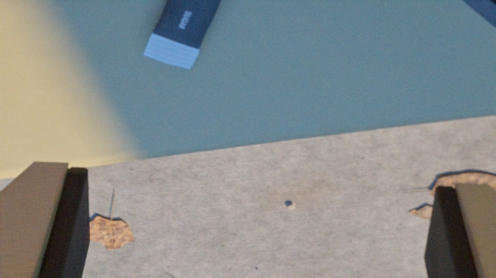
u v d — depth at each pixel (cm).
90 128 29.8
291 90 27.5
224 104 28.3
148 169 142.2
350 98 27.4
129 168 142.7
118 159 30.8
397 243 146.1
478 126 126.5
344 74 26.8
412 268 149.9
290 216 145.2
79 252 10.8
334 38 25.9
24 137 30.5
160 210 148.6
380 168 135.1
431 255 11.0
